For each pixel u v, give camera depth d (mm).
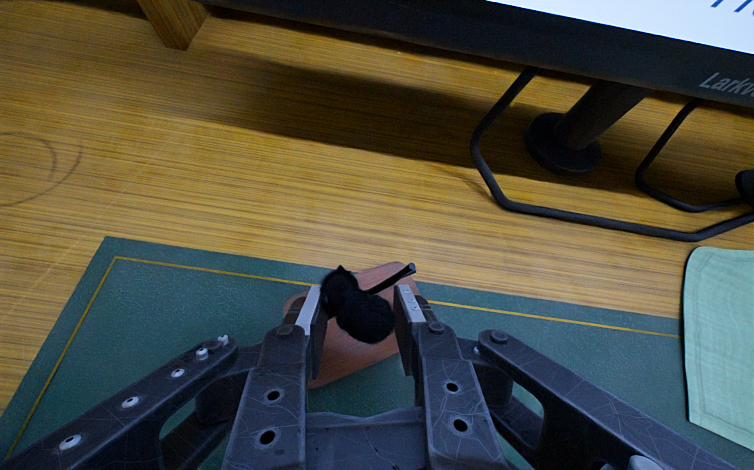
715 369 175
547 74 281
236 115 218
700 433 162
